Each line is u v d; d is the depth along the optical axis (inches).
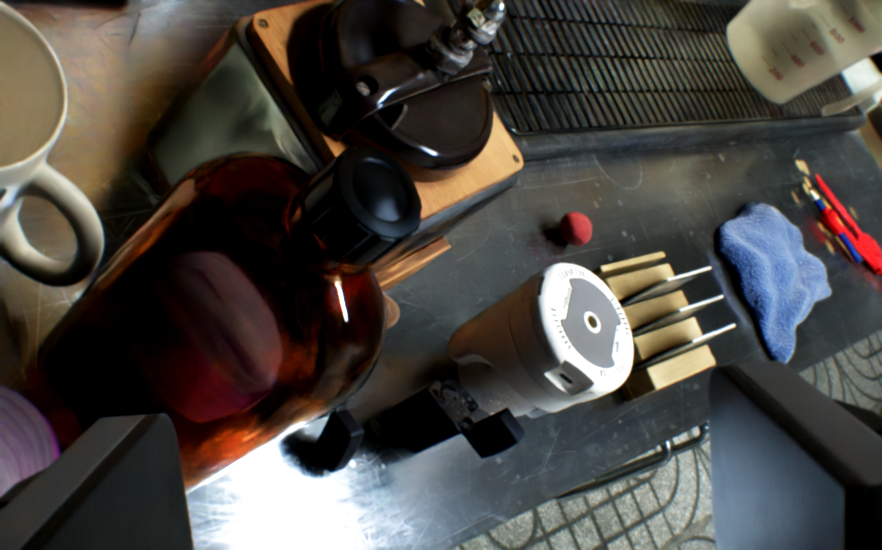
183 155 18.72
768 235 33.05
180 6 22.06
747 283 31.61
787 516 3.14
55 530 2.81
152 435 3.80
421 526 20.03
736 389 3.66
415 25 18.23
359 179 11.14
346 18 17.08
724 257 31.99
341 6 17.18
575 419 24.32
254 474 18.18
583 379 19.63
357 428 18.49
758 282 31.63
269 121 16.86
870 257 38.96
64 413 16.40
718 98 35.01
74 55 19.67
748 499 3.59
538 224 26.76
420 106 17.29
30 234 17.41
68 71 19.41
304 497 18.63
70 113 19.03
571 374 19.61
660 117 33.18
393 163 11.60
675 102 34.33
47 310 17.01
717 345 29.72
